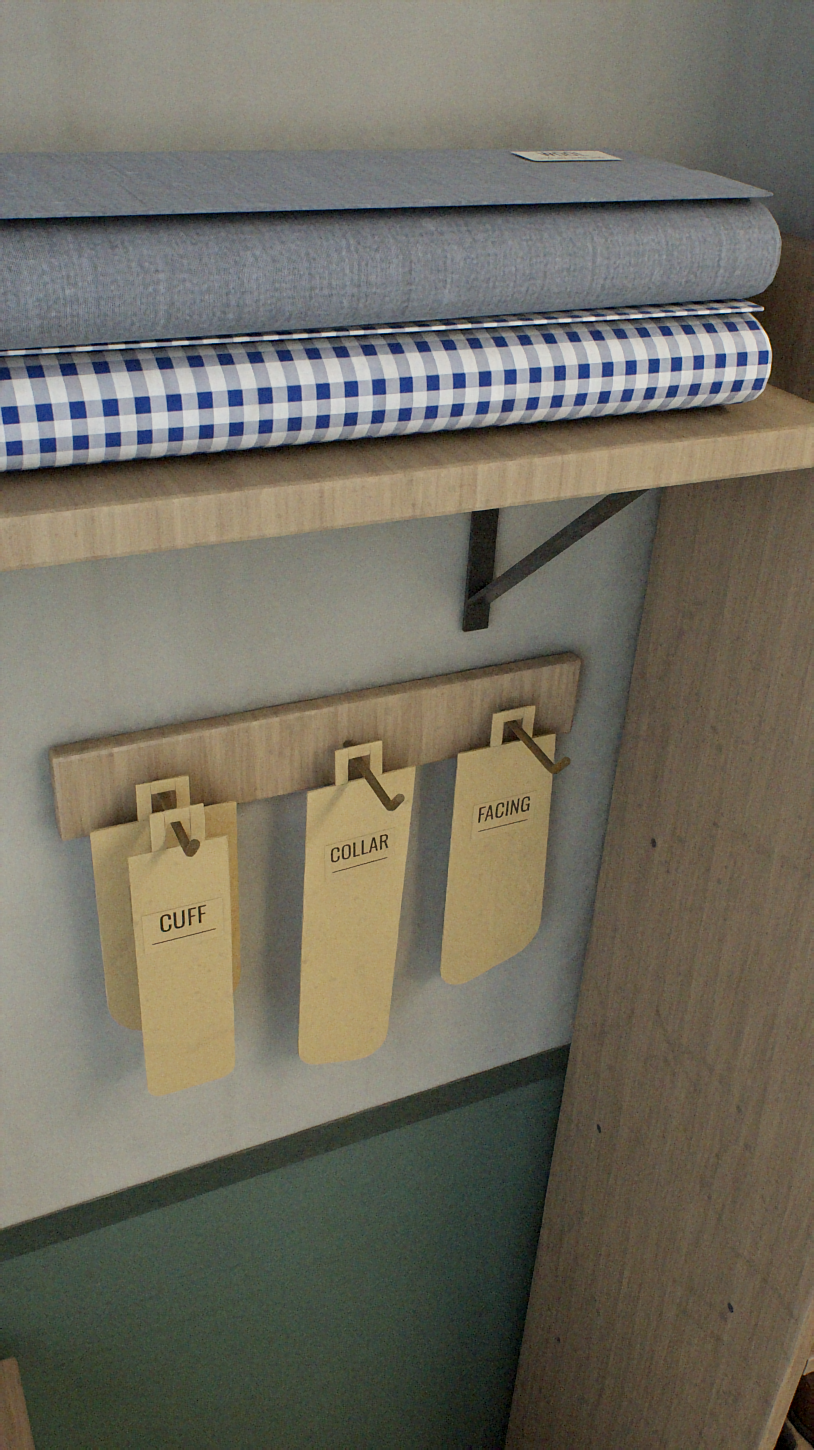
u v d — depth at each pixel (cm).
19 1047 82.6
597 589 84.2
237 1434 117.7
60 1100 86.6
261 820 81.8
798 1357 85.7
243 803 80.4
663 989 91.4
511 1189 116.7
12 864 75.2
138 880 72.1
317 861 80.8
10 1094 84.3
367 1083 99.9
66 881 77.6
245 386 47.4
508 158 57.7
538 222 49.8
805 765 72.7
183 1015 79.1
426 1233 114.3
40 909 77.8
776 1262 84.7
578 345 53.2
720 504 75.3
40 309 41.9
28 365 45.1
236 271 44.3
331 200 46.3
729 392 56.9
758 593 73.6
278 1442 121.5
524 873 90.7
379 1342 120.3
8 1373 93.4
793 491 69.4
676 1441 102.5
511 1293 126.4
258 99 59.6
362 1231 109.9
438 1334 124.3
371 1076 99.7
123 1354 104.0
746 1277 88.4
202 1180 96.9
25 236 41.7
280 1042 93.2
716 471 57.1
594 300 52.1
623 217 51.5
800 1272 82.4
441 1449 136.8
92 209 42.3
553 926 100.1
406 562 76.5
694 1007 88.1
